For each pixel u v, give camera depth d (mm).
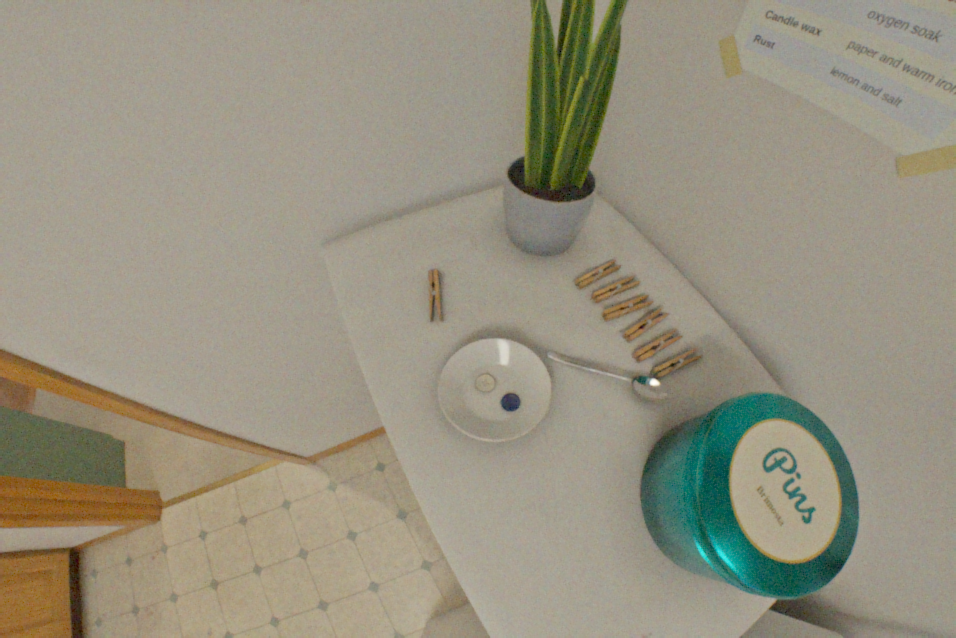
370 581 1050
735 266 356
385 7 250
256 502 1180
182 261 363
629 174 451
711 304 415
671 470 237
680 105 321
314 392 824
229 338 520
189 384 553
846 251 229
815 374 298
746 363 349
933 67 121
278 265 458
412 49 299
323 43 255
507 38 328
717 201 342
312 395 832
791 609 400
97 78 175
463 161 467
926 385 191
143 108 214
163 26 176
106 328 361
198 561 1019
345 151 369
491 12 294
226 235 373
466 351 335
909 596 220
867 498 261
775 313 326
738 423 216
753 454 202
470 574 244
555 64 232
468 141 440
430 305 375
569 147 311
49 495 673
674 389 334
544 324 377
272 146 317
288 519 1155
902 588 227
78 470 943
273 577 1024
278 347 610
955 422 172
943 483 186
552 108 272
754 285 341
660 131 366
